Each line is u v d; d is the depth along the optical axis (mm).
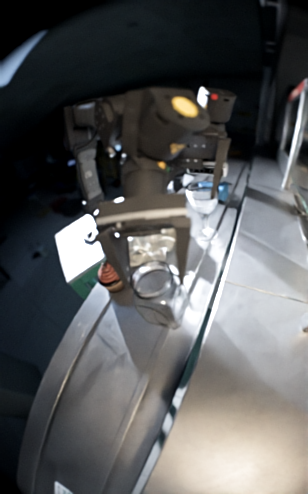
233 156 1141
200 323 291
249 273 292
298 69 604
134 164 150
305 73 610
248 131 3407
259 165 802
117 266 187
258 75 1801
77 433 137
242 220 400
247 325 230
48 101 1215
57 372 204
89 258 462
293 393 161
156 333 276
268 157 1028
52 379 192
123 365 235
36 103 950
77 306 1192
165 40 603
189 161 261
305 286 273
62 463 78
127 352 250
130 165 151
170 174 267
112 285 294
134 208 153
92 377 213
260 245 341
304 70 579
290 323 229
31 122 1711
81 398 184
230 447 122
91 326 272
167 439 130
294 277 286
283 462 95
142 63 1231
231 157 1107
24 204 3385
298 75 678
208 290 334
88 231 525
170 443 126
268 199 492
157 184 164
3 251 1763
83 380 206
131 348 255
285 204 479
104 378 216
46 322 1058
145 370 230
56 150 5041
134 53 813
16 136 1845
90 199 415
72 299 1232
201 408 159
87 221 606
